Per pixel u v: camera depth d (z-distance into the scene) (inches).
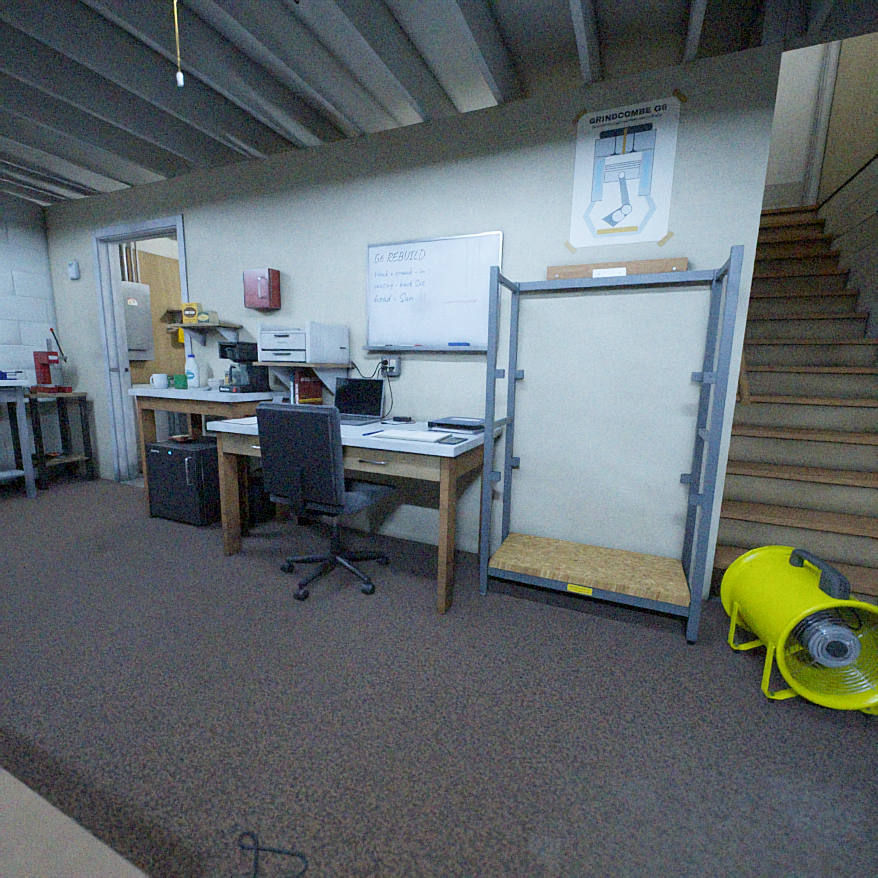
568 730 51.53
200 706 53.77
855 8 63.40
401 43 78.38
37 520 114.06
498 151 86.14
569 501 90.10
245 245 115.16
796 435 96.56
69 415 159.26
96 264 140.32
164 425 193.99
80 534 105.64
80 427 157.50
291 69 76.36
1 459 144.29
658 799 43.45
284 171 107.01
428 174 92.51
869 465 92.95
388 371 101.08
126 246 173.25
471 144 88.05
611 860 37.92
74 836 31.51
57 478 154.52
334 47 83.60
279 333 96.33
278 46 73.32
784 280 137.33
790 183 165.72
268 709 53.56
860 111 133.06
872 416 98.60
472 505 99.10
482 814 41.57
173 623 70.67
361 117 95.46
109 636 66.95
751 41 75.77
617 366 82.86
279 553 97.77
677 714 54.36
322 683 58.16
